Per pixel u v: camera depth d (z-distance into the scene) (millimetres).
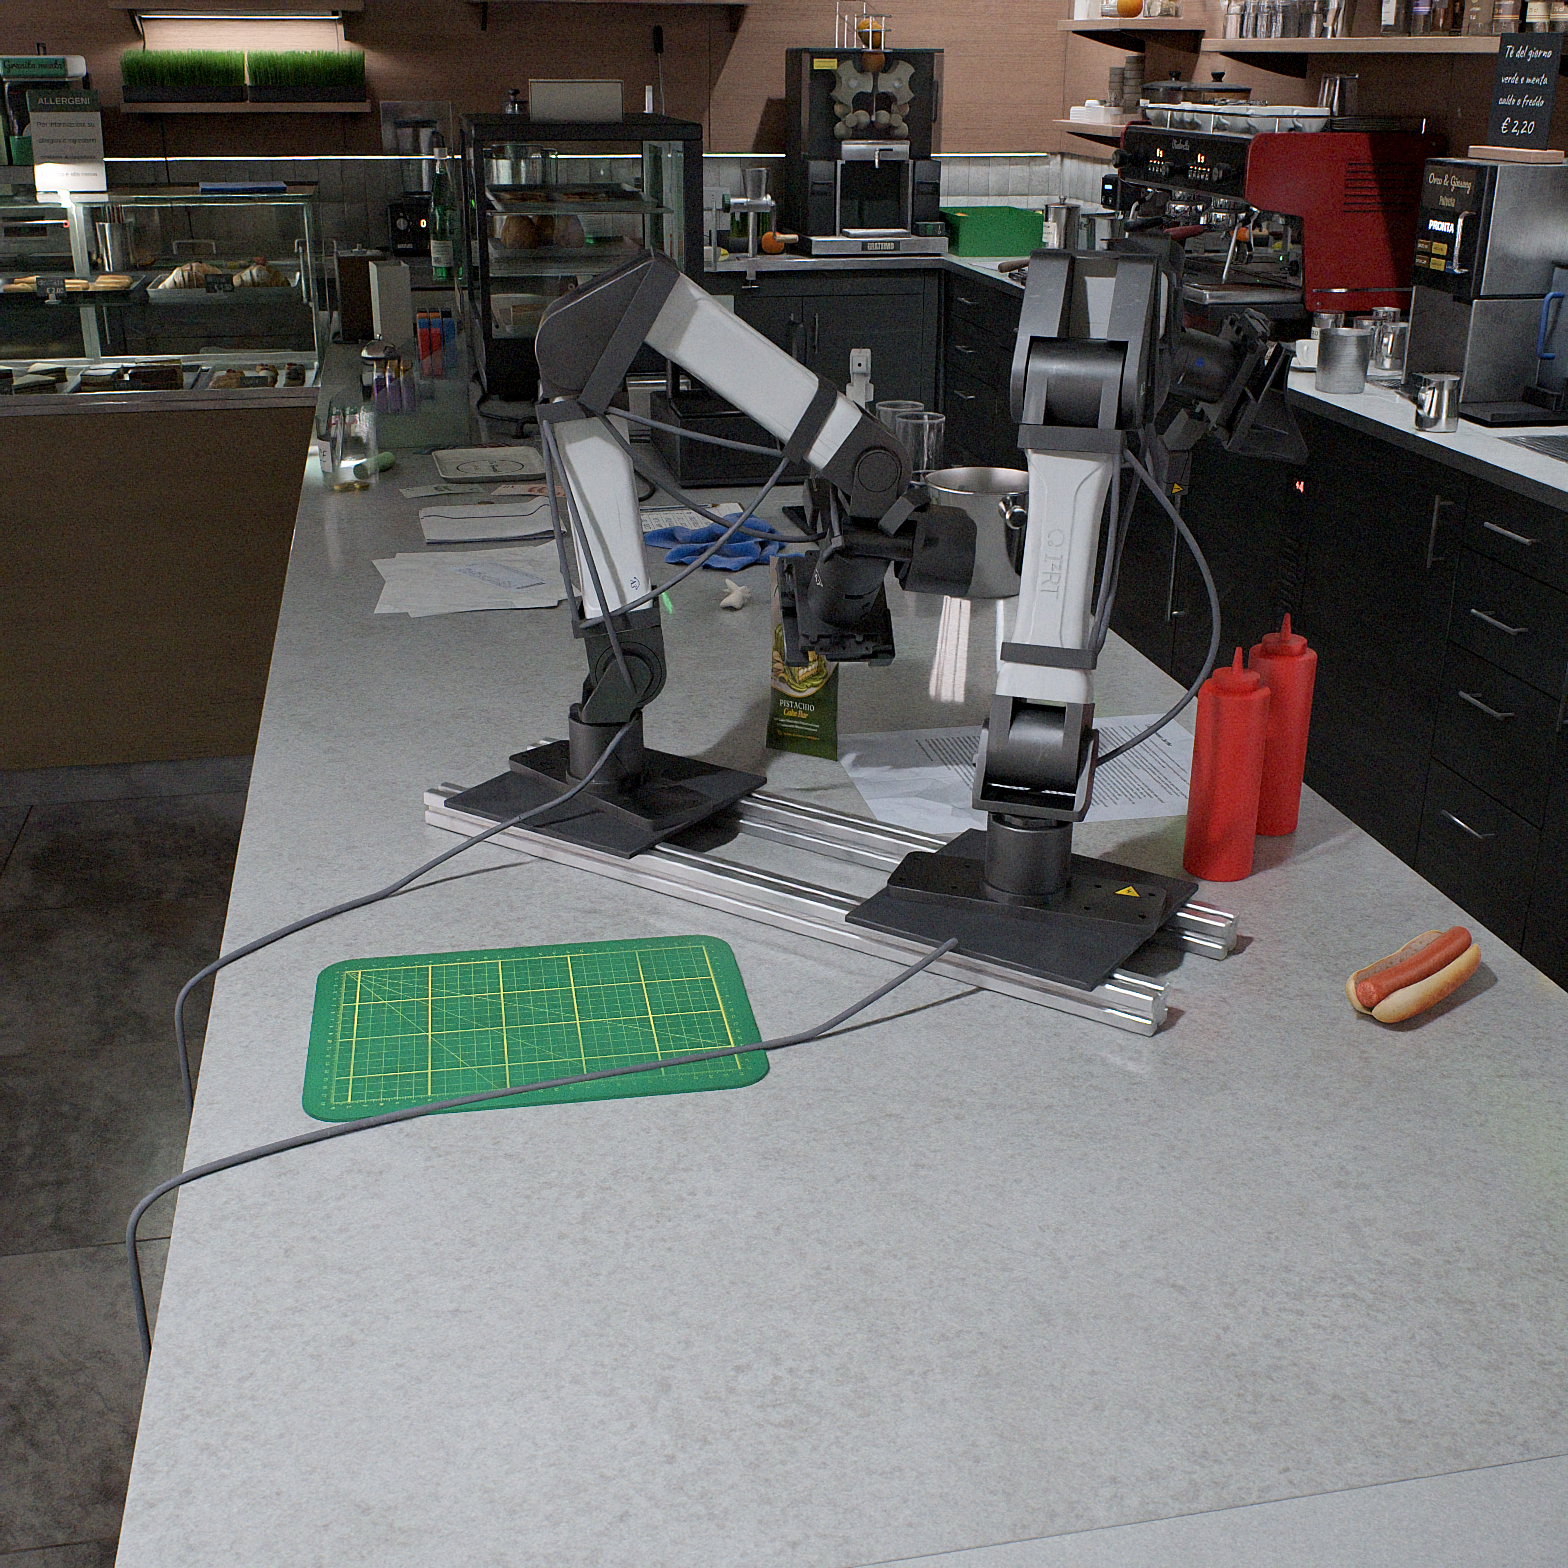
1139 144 4652
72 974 3449
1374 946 1379
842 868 1505
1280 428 1624
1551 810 2963
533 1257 1017
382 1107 1155
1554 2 3394
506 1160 1106
